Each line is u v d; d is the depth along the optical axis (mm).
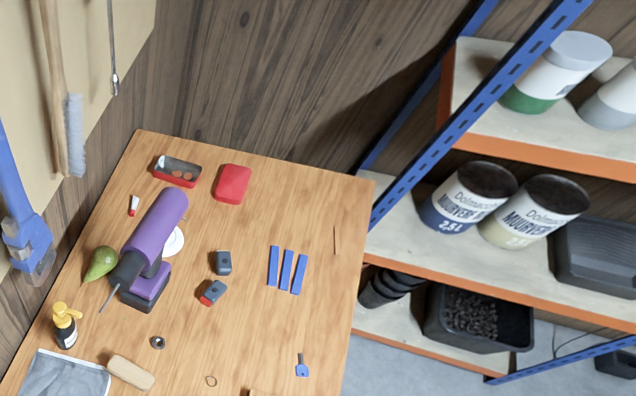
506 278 1137
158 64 998
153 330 753
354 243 805
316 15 1050
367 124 1234
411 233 1225
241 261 806
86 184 804
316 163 1413
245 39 1164
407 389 1535
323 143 1341
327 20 1050
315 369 698
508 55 713
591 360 1534
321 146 1352
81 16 510
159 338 735
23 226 453
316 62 1144
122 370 686
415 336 1521
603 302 1086
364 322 1560
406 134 1215
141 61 861
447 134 844
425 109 1138
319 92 1209
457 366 1560
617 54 898
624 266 1104
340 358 703
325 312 744
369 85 1141
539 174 1167
